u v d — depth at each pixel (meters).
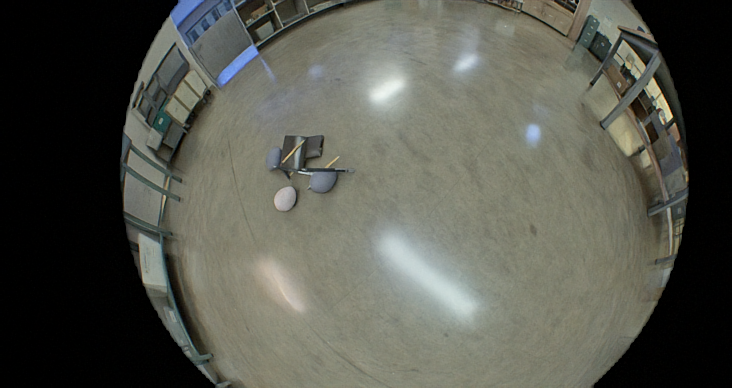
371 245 0.352
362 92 0.548
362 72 0.605
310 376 0.164
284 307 0.275
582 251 0.281
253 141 0.506
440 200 0.386
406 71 0.589
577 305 0.202
